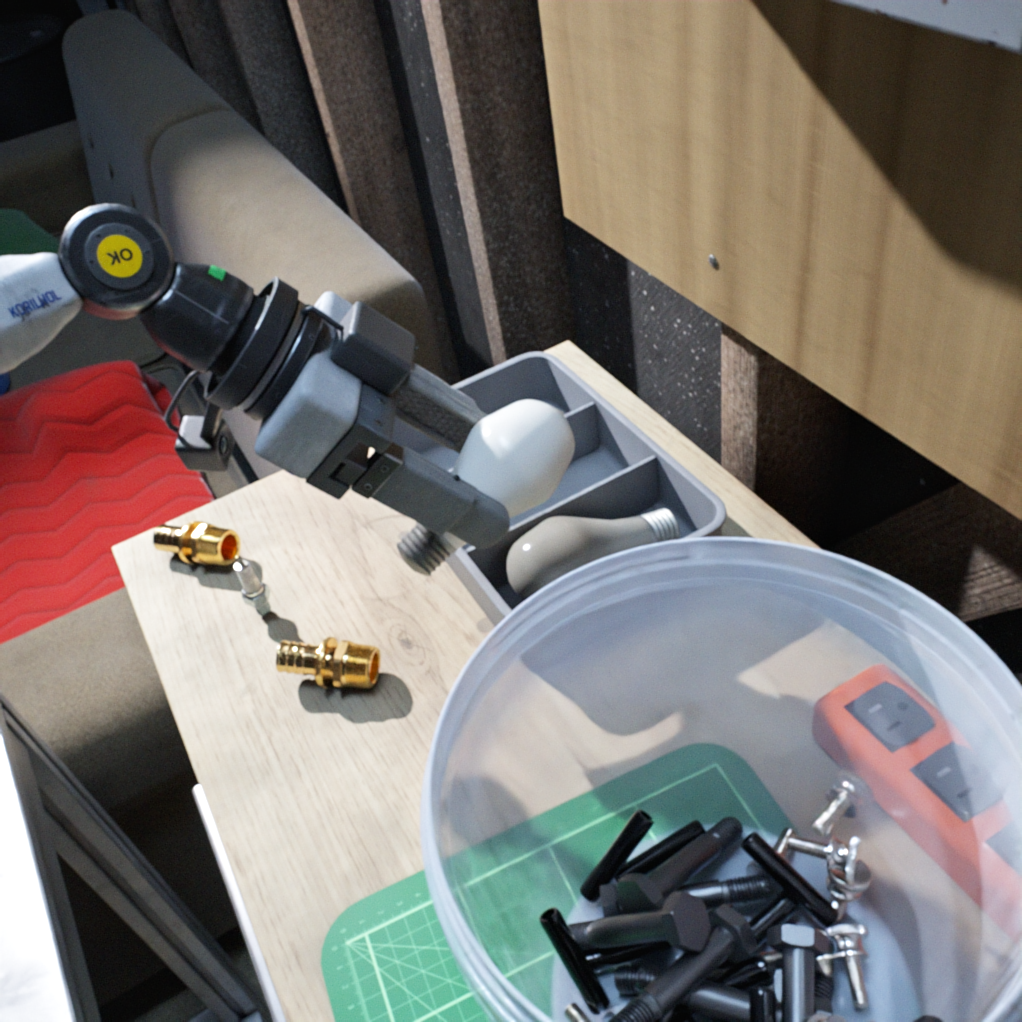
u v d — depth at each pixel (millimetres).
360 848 532
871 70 431
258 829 549
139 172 1608
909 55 410
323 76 1209
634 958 454
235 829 551
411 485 495
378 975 479
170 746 1038
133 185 1689
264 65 1557
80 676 1027
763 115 504
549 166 961
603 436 718
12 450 1489
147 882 968
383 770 564
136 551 730
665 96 570
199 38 1867
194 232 1368
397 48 1187
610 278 967
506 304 1029
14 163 2078
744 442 704
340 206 1748
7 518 1410
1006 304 423
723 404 706
